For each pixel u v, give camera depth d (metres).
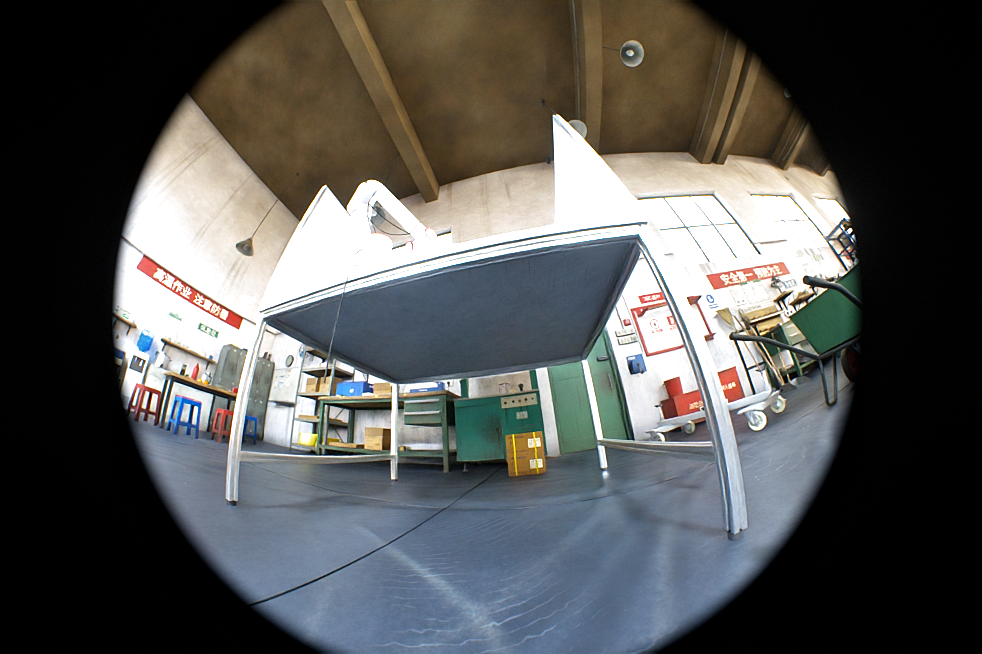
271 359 4.423
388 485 1.359
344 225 1.544
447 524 0.697
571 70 3.274
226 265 3.518
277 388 3.957
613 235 0.604
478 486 1.367
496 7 2.226
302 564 0.293
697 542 0.275
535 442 1.743
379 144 4.465
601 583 0.267
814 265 2.333
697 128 3.842
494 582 0.330
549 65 3.219
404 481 1.543
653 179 4.267
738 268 2.889
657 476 0.842
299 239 1.114
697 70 2.627
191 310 2.663
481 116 4.210
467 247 0.677
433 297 0.877
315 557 0.340
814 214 2.722
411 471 2.090
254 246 4.287
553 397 2.936
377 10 1.996
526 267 0.766
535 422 2.151
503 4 2.176
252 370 0.720
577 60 2.902
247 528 0.349
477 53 3.009
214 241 3.189
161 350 1.964
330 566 0.321
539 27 2.548
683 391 2.432
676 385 2.261
